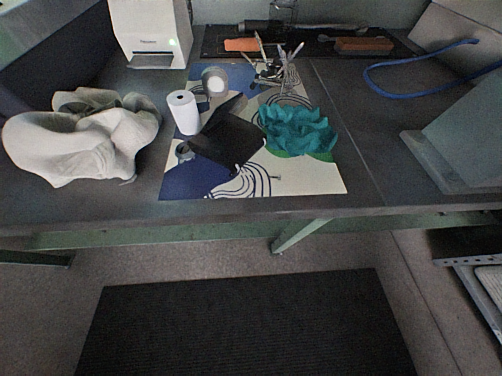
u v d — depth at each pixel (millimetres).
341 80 399
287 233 649
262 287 911
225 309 855
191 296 878
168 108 324
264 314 850
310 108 337
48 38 281
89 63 356
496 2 363
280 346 789
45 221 204
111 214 211
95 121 217
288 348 785
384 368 761
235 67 414
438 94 380
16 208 211
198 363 750
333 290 912
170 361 752
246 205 223
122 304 852
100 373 725
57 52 293
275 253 1001
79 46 334
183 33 383
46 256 839
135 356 756
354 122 319
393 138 299
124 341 782
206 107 328
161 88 359
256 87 371
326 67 431
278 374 740
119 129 213
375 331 829
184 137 284
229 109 233
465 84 407
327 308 871
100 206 216
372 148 285
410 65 451
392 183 249
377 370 757
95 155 199
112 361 745
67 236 815
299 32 541
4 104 242
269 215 228
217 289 898
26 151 193
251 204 224
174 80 377
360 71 425
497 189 235
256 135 259
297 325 831
